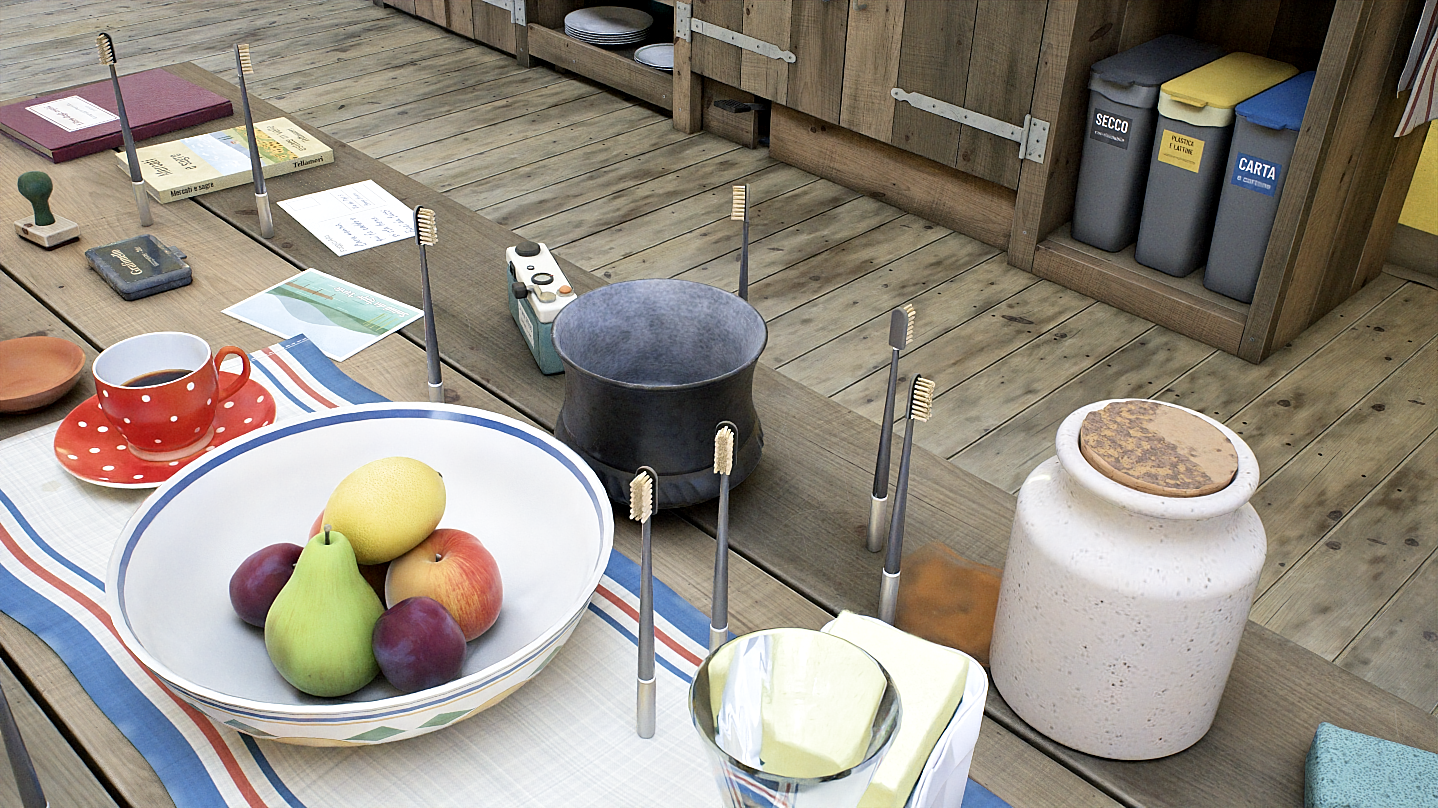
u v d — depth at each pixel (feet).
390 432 3.049
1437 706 6.277
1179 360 8.831
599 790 2.500
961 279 9.712
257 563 2.655
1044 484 2.578
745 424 3.120
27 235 4.273
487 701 2.428
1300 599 6.855
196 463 2.833
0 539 3.060
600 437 3.031
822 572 3.046
